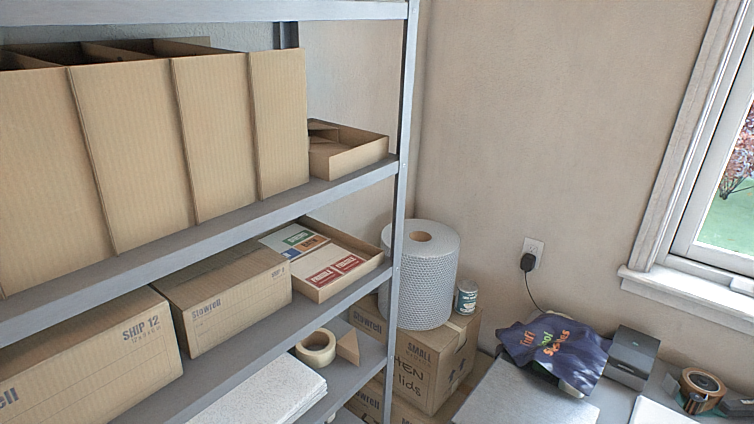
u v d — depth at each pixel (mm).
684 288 1325
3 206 480
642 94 1252
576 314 1600
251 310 874
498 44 1463
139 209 602
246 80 673
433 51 1621
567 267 1563
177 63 583
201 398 728
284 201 766
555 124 1430
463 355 1659
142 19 487
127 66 535
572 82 1357
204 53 726
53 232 526
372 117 1502
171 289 806
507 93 1497
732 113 1228
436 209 1848
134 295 706
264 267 881
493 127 1569
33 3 411
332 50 1265
